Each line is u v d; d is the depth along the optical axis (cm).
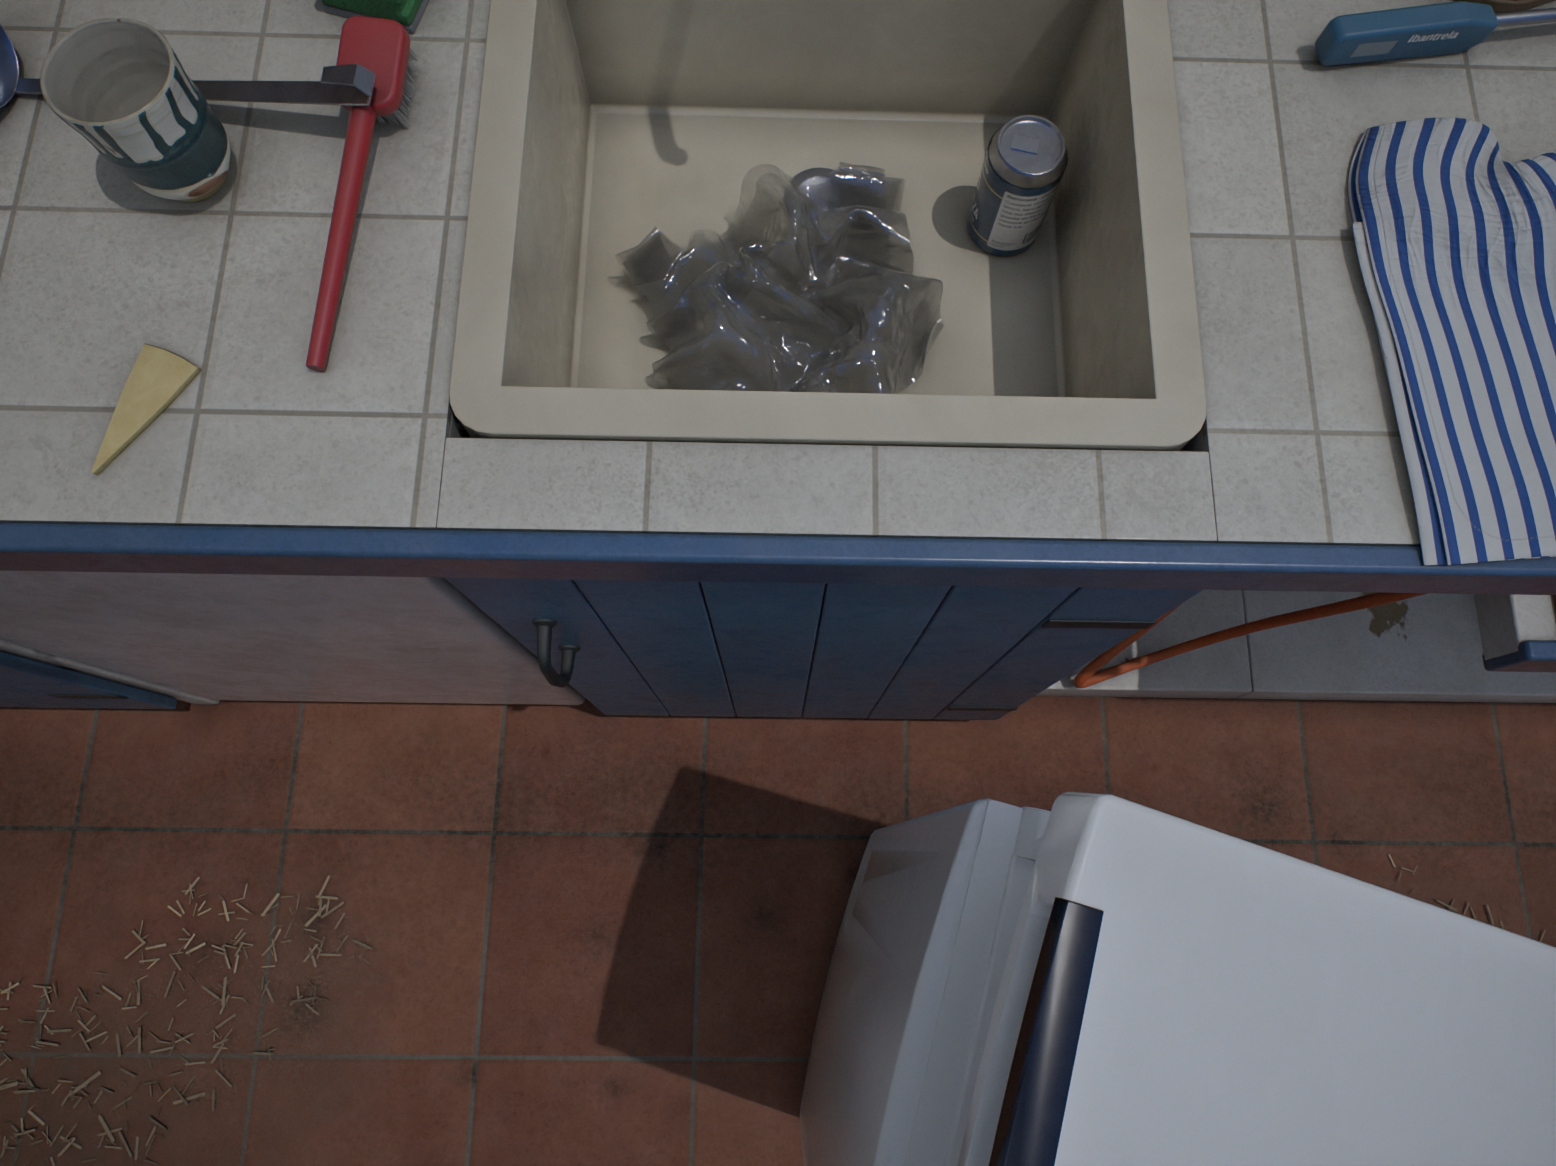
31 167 72.2
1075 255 89.1
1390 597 110.8
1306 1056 54.9
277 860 146.8
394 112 71.8
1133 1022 51.7
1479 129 71.6
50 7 75.6
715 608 82.7
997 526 67.3
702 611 83.7
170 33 75.3
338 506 66.4
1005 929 69.0
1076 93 89.6
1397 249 71.4
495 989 143.2
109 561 67.4
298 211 71.8
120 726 151.0
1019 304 93.9
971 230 94.3
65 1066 139.3
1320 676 150.4
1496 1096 58.8
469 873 147.0
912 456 68.4
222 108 73.8
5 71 73.3
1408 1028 57.4
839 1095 93.5
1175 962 53.1
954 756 153.0
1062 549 66.9
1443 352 70.3
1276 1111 53.7
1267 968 54.9
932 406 68.7
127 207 71.6
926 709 136.6
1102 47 82.4
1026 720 154.7
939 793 151.6
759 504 67.2
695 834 149.2
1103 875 52.4
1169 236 72.4
